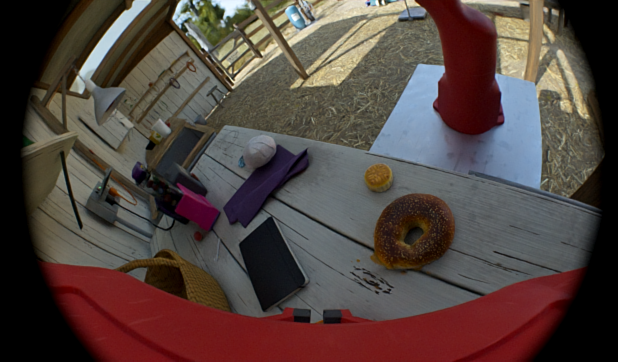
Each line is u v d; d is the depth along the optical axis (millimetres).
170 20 2771
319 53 3080
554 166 605
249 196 394
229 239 376
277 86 3033
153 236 586
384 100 1650
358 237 258
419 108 448
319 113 2002
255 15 4493
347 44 2794
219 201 470
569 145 557
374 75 1945
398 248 203
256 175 449
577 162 482
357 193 299
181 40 3222
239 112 3217
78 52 771
